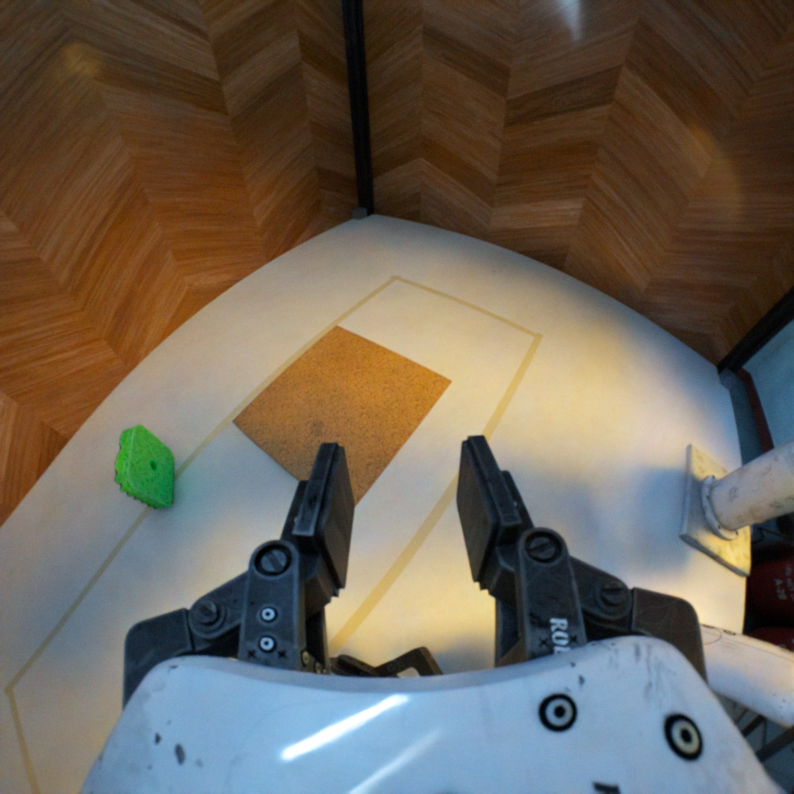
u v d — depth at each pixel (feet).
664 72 0.629
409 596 0.967
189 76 0.815
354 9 1.011
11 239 0.611
